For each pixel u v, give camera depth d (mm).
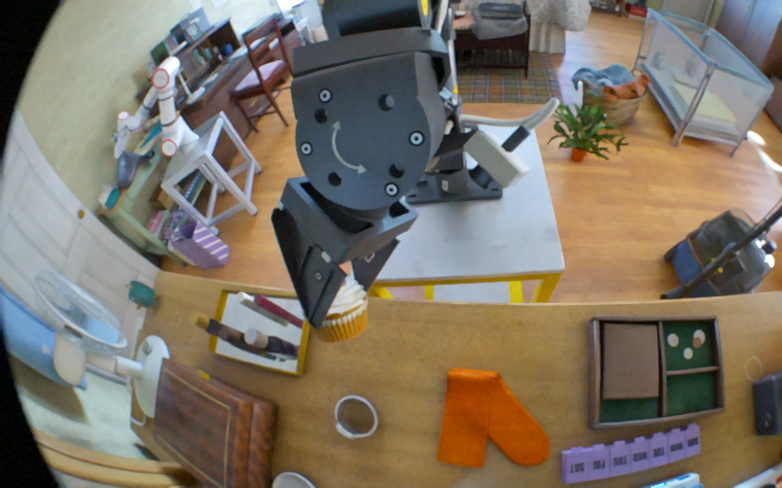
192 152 1150
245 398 333
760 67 1933
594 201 1581
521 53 2374
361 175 119
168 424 255
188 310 468
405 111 107
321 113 110
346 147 112
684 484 276
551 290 580
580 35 2771
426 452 362
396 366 428
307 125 106
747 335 410
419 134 111
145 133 1165
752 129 2007
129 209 937
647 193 1604
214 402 292
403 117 108
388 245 268
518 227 538
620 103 1673
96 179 790
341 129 108
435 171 508
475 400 390
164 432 245
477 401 389
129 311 1063
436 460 356
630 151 1780
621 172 1687
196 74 1455
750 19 1788
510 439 365
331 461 348
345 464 347
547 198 568
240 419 291
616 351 401
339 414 371
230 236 1571
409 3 129
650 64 1934
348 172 118
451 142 179
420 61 106
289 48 2452
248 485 260
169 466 236
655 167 1710
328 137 109
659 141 1838
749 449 302
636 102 1688
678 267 1255
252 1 1955
